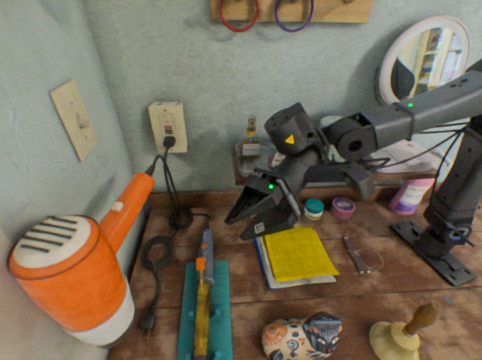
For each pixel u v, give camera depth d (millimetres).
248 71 515
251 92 543
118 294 297
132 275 553
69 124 365
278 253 592
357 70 531
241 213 388
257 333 463
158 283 539
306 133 395
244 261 587
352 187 368
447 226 512
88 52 438
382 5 460
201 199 709
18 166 277
